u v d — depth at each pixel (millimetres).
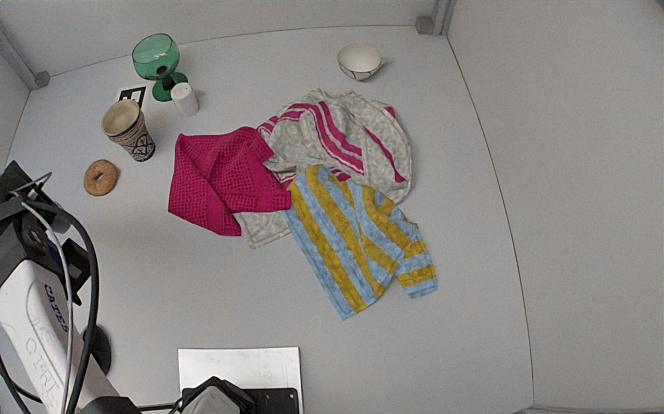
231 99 864
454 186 761
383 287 654
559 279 537
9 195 334
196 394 486
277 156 784
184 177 766
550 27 473
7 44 748
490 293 672
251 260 716
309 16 914
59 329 242
